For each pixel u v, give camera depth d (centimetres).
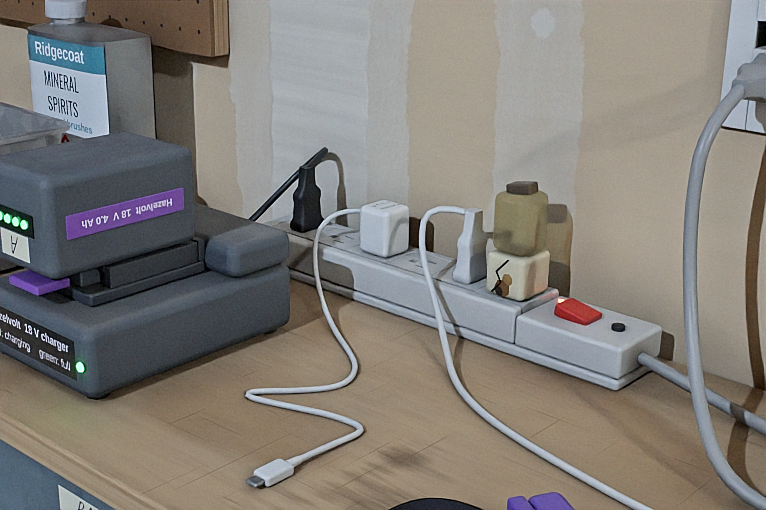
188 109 106.1
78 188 68.3
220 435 66.8
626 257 78.4
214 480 62.0
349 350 77.5
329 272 87.9
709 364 76.1
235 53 99.9
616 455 65.2
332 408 70.2
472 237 80.3
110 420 68.3
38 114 94.4
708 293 74.9
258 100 99.4
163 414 69.1
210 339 75.7
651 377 75.0
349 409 70.1
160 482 61.8
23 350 73.4
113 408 69.8
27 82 123.2
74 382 70.1
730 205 72.4
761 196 70.9
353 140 93.0
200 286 75.4
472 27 82.4
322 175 96.3
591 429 68.1
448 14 83.6
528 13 79.0
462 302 79.6
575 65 77.5
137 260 73.2
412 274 82.7
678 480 62.7
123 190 70.7
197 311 74.2
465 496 60.9
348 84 91.9
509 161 83.0
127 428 67.4
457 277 81.2
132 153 72.3
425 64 86.1
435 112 86.6
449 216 88.1
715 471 60.8
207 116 104.5
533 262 77.5
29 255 69.4
